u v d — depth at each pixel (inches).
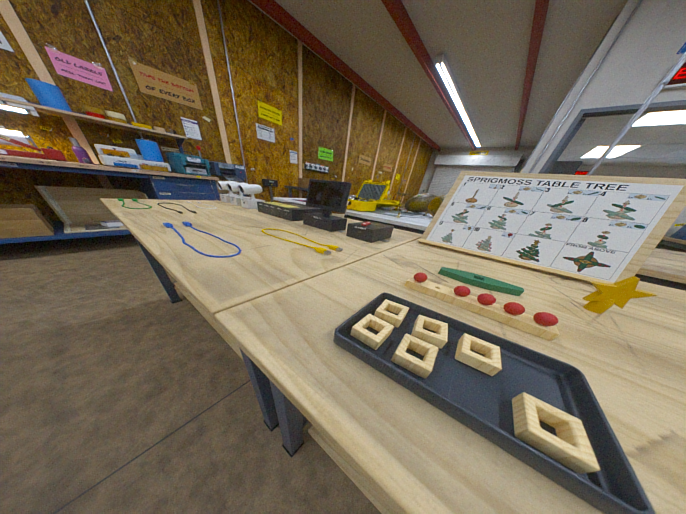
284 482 19.56
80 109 63.87
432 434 4.81
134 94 70.24
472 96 133.26
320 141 136.90
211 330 37.47
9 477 18.03
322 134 135.41
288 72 102.53
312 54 106.90
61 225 65.56
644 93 62.40
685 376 7.57
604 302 11.37
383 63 109.39
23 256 56.58
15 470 18.46
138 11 63.22
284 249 16.73
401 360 6.31
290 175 132.18
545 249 18.41
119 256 63.05
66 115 59.29
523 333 9.08
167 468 19.62
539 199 19.39
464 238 21.99
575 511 3.82
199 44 75.86
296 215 29.32
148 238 15.78
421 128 206.87
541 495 3.99
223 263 12.82
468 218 22.20
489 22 77.62
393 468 4.14
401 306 8.99
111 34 61.69
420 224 31.84
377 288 11.78
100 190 69.26
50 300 40.59
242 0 78.67
